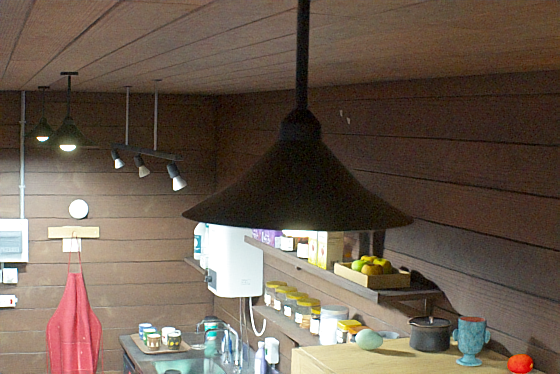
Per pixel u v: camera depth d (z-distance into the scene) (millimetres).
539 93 2064
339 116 3247
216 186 4895
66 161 4581
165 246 4822
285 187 699
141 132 4721
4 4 1099
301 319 3248
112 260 4716
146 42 1663
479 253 2324
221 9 1157
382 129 2901
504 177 2210
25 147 4493
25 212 4519
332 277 2731
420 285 2603
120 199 4707
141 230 4764
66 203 4599
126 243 4738
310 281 3526
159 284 4826
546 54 1610
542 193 2049
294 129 733
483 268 2303
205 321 4224
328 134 3349
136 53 1938
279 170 713
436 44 1539
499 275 2227
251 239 3532
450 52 1687
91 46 1759
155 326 4840
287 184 700
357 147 3094
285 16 1218
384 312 2880
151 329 4606
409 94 2715
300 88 744
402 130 2763
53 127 4541
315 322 3127
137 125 4710
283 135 741
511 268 2174
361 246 3060
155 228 4793
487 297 2280
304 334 3184
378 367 2087
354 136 3118
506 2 984
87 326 4572
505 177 2205
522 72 2125
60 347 4581
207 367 4372
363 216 680
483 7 1038
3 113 4435
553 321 1994
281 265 3860
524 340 2115
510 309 2173
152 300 4817
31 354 4584
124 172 4705
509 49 1557
